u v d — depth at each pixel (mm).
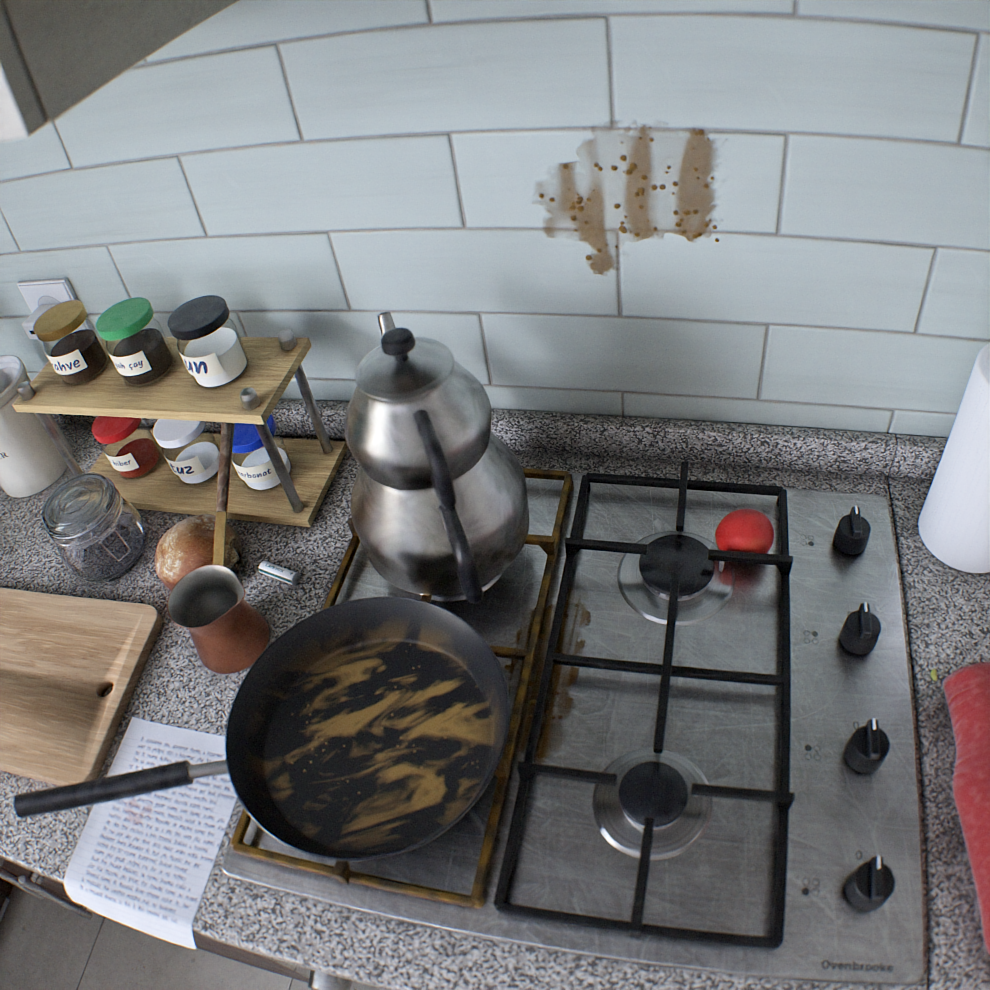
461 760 634
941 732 650
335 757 646
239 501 927
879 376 794
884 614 736
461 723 658
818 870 580
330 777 634
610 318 817
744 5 562
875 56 566
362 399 659
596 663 716
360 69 664
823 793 624
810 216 684
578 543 786
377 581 835
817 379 815
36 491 1001
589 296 801
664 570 776
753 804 627
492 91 660
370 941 585
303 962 576
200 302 792
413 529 705
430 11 616
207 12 533
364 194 762
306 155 739
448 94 669
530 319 837
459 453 665
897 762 632
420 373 645
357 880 596
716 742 670
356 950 580
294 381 976
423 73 658
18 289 948
